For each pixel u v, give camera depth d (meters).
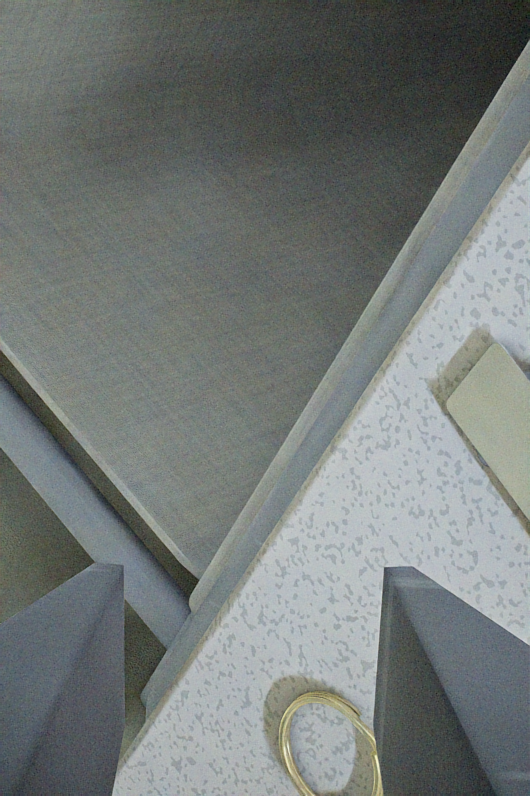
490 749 0.079
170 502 0.715
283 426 0.772
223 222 0.854
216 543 0.709
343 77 0.958
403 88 0.992
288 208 0.882
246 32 0.877
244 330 0.806
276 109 0.926
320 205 0.895
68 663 0.087
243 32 0.876
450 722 0.084
